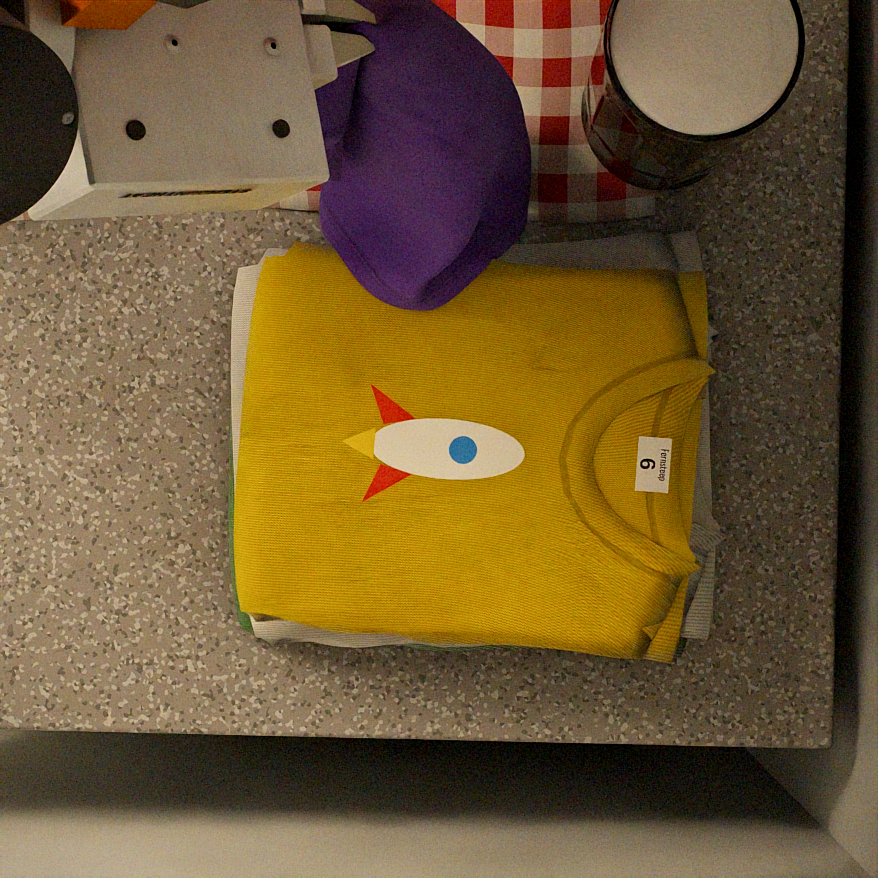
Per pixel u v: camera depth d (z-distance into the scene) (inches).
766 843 34.55
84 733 45.72
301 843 33.59
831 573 32.73
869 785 32.31
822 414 32.73
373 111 25.28
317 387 30.08
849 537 34.41
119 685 32.73
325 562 29.95
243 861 32.02
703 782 40.88
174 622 32.73
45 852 32.36
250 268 31.38
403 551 30.08
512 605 30.06
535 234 32.73
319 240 32.73
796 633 32.73
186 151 19.81
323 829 34.87
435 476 30.13
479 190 27.62
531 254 31.44
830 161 32.73
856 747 33.40
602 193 32.67
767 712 32.73
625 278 30.01
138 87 19.48
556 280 29.99
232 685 32.73
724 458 32.73
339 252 29.88
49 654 32.73
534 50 32.70
